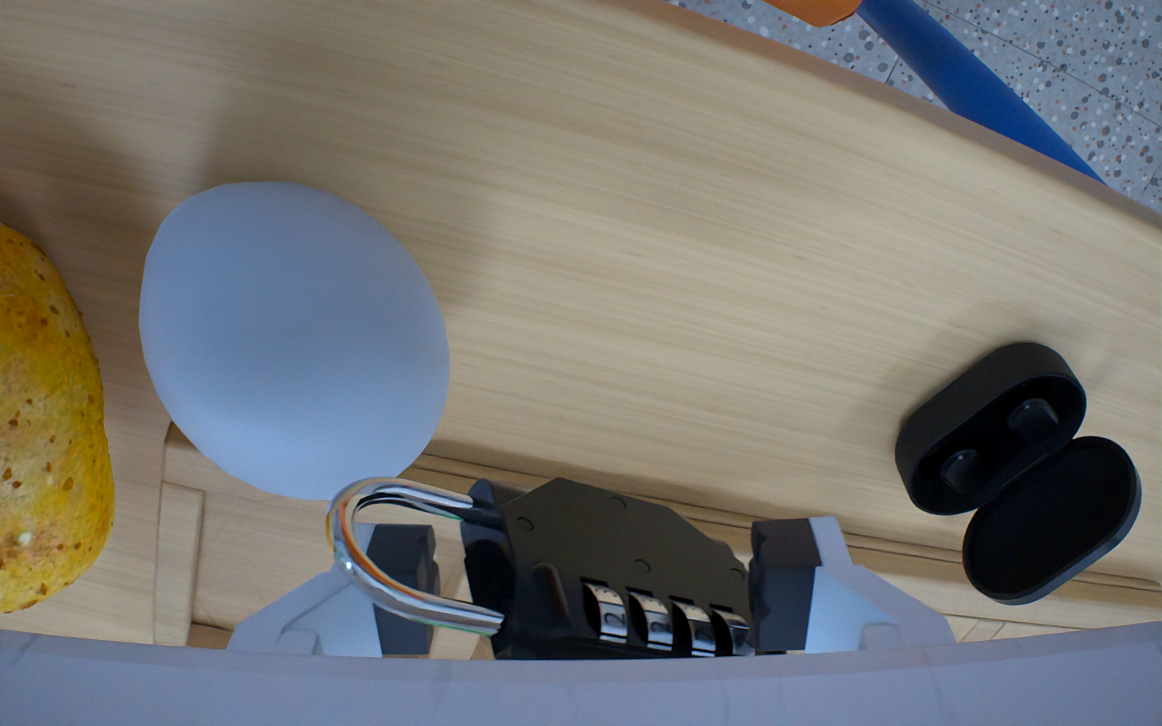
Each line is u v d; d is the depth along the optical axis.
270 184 0.195
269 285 0.180
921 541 0.326
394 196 0.227
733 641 0.166
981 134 0.239
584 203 0.233
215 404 0.184
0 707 0.112
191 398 0.185
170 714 0.114
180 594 0.286
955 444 0.277
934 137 0.227
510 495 0.171
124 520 0.289
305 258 0.183
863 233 0.244
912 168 0.232
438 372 0.209
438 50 0.205
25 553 0.194
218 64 0.201
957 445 0.276
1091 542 0.260
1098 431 0.300
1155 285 0.262
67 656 0.123
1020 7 0.912
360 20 0.198
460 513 0.169
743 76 0.214
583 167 0.227
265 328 0.179
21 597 0.202
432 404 0.210
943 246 0.248
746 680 0.119
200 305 0.179
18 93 0.197
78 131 0.206
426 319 0.204
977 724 0.108
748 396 0.276
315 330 0.183
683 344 0.263
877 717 0.111
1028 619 0.336
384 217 0.231
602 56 0.209
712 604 0.175
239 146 0.214
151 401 0.260
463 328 0.253
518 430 0.277
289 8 0.195
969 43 0.940
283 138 0.214
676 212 0.236
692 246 0.243
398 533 0.169
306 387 0.184
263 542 0.291
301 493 0.205
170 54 0.197
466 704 0.117
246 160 0.217
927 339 0.268
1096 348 0.276
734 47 0.212
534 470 0.288
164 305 0.182
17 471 0.183
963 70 0.540
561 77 0.211
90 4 0.187
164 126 0.209
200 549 0.291
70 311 0.202
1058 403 0.267
